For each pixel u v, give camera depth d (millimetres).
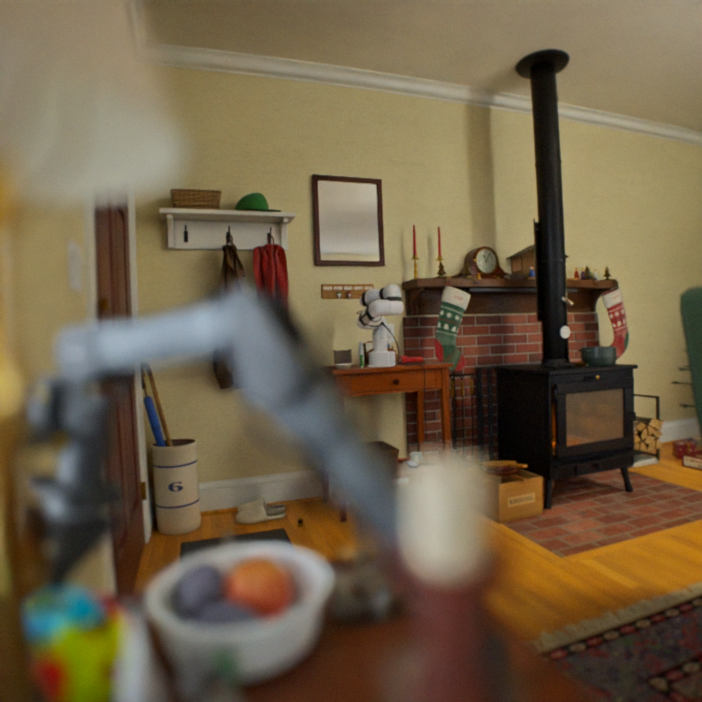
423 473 268
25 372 251
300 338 526
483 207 3202
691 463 3071
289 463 2810
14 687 240
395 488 445
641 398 3688
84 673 386
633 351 3653
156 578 1912
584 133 3477
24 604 245
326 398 452
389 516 438
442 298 2834
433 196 3082
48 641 467
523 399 2682
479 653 430
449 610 263
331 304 2877
